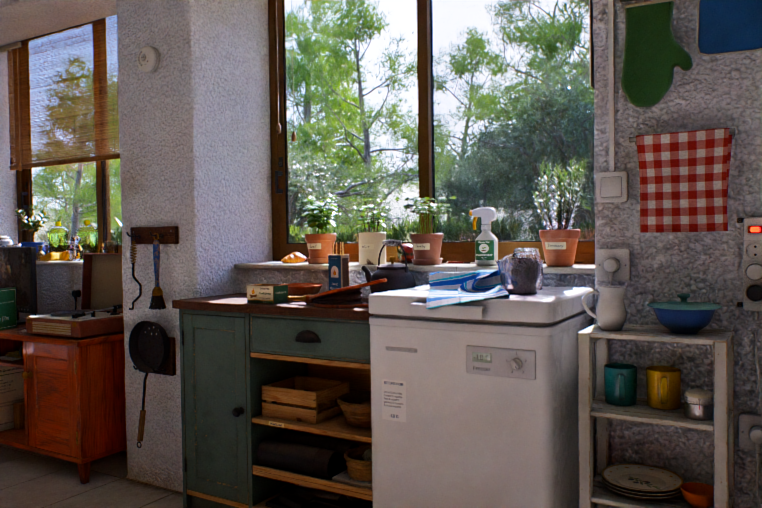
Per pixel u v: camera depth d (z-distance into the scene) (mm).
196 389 2520
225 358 2440
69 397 2834
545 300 1655
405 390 1846
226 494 2447
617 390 1708
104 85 3524
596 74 1850
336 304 2174
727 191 1656
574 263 2352
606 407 1699
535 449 1661
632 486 1674
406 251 2568
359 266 2516
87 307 3250
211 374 2478
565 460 1749
